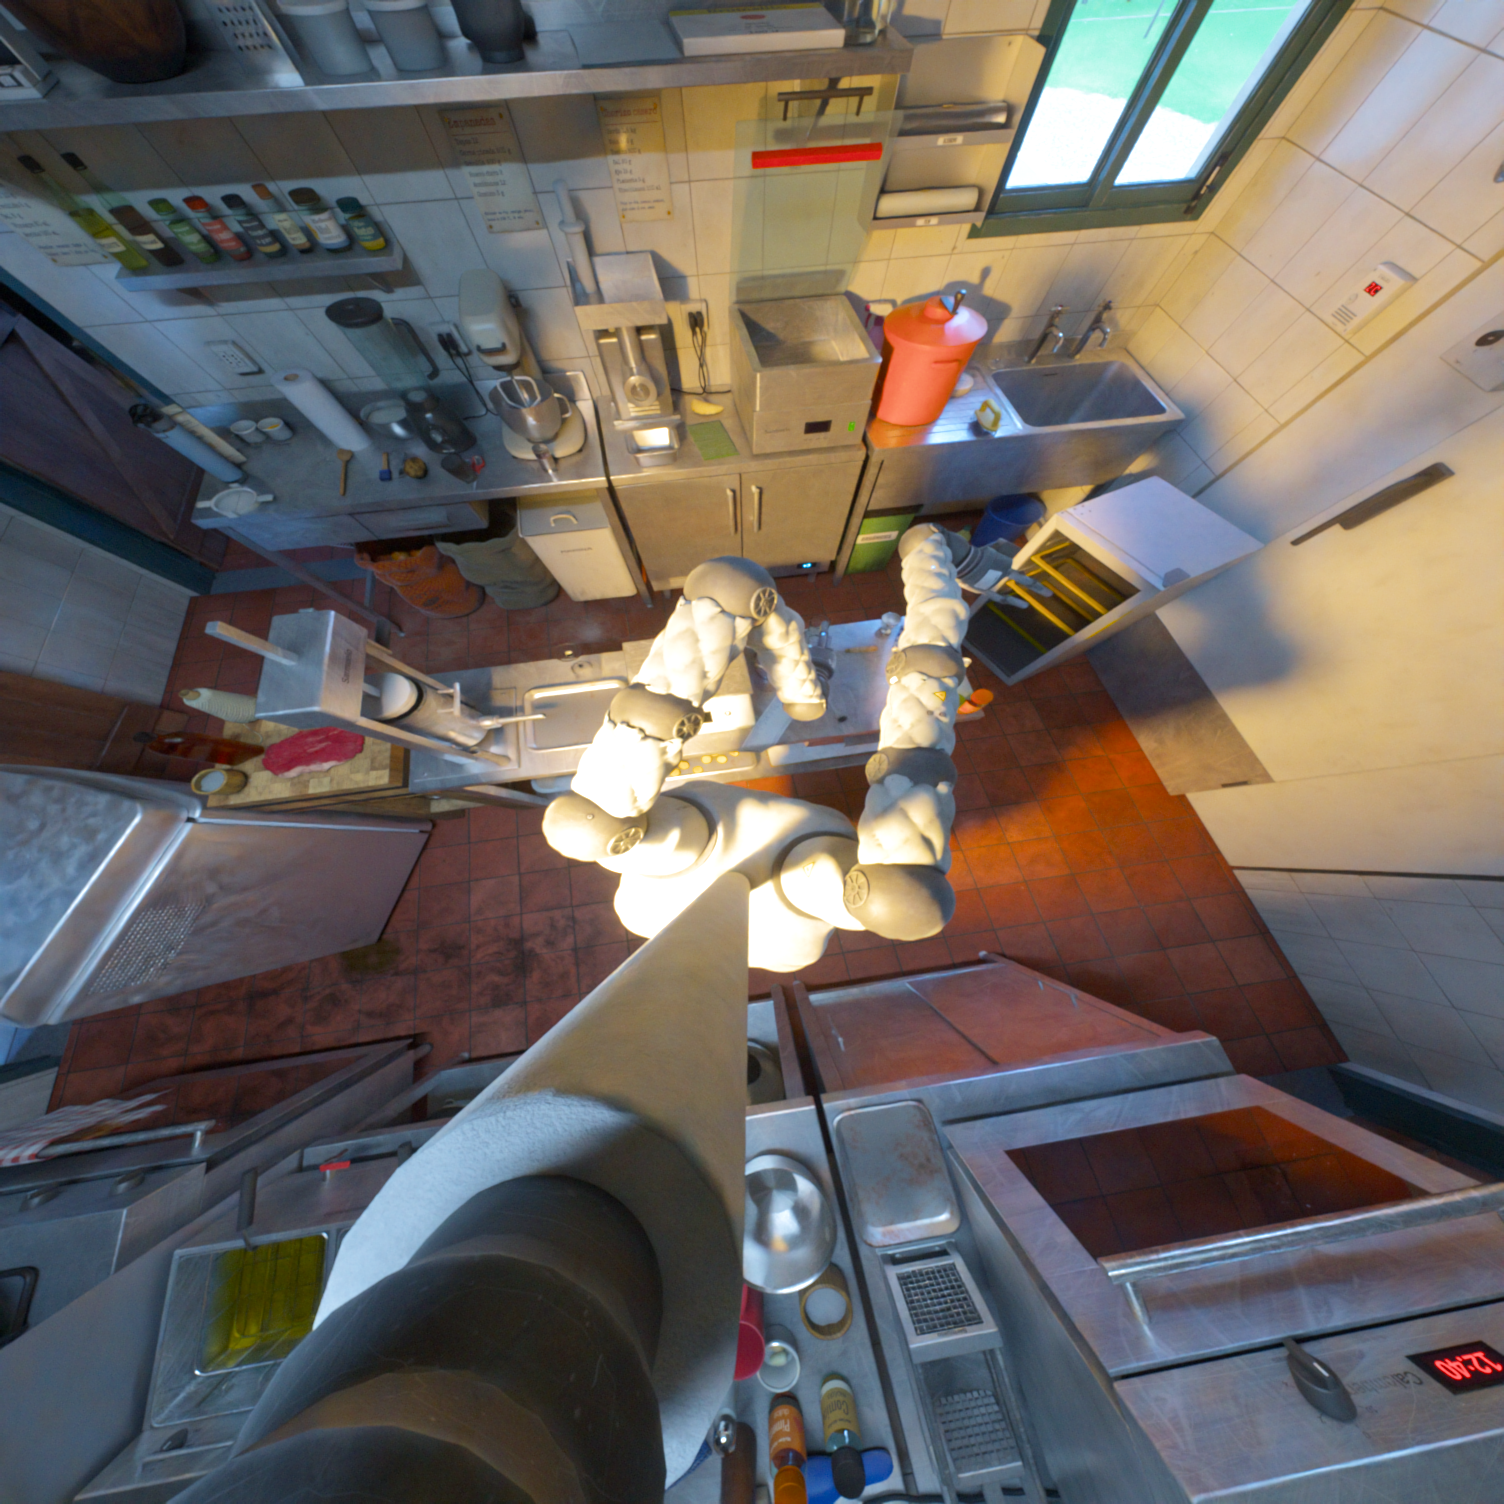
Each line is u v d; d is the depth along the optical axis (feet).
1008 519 8.018
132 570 7.217
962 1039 3.628
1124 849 6.202
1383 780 4.467
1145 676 6.394
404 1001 5.573
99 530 6.627
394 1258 0.184
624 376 4.529
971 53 3.424
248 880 4.075
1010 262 4.789
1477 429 3.375
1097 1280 1.709
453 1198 0.191
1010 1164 2.329
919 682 1.831
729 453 5.092
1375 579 4.049
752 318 4.690
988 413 5.195
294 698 2.255
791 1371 2.342
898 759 1.702
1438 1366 1.341
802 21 2.916
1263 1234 1.639
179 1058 5.366
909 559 2.261
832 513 6.044
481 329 3.884
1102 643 6.956
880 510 6.417
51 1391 2.246
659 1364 0.172
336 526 5.192
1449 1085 4.510
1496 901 3.953
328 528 5.181
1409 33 3.406
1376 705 4.225
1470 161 3.287
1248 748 5.339
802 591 7.893
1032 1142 2.460
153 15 2.564
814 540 6.539
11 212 3.526
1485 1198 1.662
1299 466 4.537
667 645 1.511
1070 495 7.193
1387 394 3.897
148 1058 5.372
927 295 4.981
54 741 5.625
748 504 5.675
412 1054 4.970
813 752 5.876
